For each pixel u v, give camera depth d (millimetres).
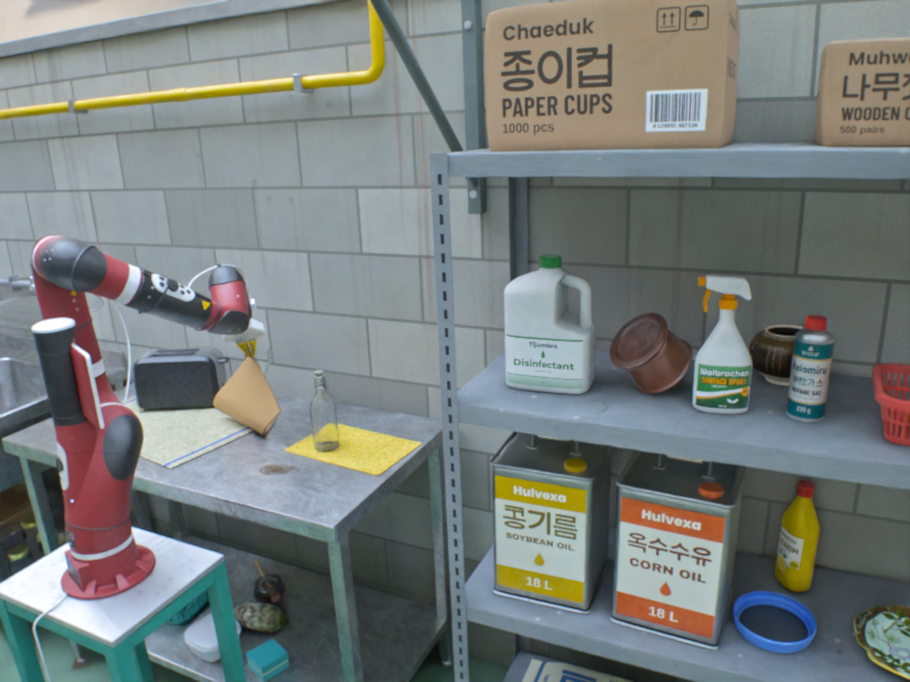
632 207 1714
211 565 1598
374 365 2194
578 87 1304
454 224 1935
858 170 1070
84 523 1465
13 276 2853
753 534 1818
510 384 1593
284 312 2291
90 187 2527
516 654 2234
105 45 2301
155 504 2905
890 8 1367
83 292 1592
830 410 1403
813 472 1233
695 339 1739
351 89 1952
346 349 2224
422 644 2146
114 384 2675
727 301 1353
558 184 1777
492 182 1852
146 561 1599
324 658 2100
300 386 2354
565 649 2194
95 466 1459
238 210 2252
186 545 1677
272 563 2586
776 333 1611
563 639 1581
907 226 1468
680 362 1479
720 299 1366
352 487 1739
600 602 1665
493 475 1617
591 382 1584
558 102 1328
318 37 1949
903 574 1676
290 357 2336
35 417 2407
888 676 1380
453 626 1712
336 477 1793
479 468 2134
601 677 1983
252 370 2042
